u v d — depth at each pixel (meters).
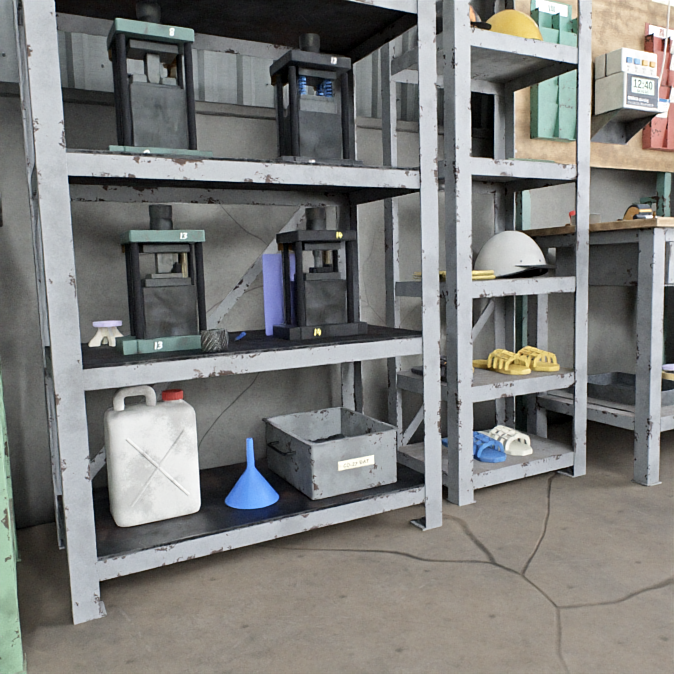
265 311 1.616
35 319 1.652
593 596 1.254
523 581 1.321
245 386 1.942
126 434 1.340
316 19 1.579
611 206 2.638
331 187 1.748
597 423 2.579
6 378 1.632
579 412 1.935
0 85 1.568
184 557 1.306
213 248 1.859
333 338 1.510
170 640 1.148
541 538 1.524
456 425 1.724
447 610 1.219
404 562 1.422
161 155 1.218
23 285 1.632
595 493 1.806
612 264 1.975
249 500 1.458
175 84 1.356
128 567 1.254
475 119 2.449
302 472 1.532
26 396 1.658
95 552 1.216
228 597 1.293
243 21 1.577
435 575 1.358
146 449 1.362
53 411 1.562
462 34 1.614
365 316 2.122
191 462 1.413
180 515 1.414
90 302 1.712
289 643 1.128
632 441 2.309
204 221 1.840
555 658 1.062
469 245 1.681
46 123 1.115
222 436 1.921
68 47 1.756
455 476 1.746
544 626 1.156
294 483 1.583
